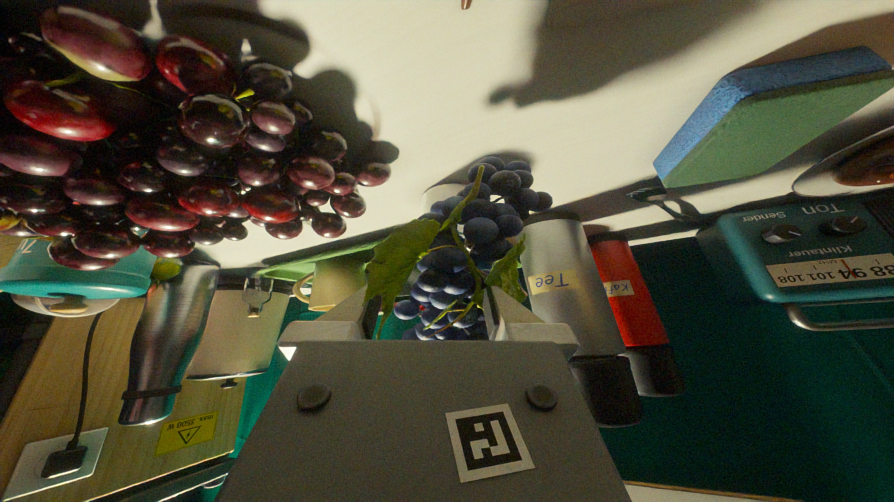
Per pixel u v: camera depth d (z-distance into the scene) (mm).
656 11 123
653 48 139
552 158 223
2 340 485
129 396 335
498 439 52
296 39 125
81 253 157
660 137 206
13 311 889
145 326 361
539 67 146
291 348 85
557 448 51
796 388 476
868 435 424
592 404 243
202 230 172
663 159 220
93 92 122
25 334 458
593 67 147
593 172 247
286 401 57
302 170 154
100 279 253
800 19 130
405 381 61
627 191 286
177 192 149
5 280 228
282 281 565
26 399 434
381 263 106
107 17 101
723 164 198
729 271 347
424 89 154
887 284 272
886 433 417
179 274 394
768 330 514
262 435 51
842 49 146
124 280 268
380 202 278
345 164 201
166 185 146
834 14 128
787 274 297
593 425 55
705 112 171
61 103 106
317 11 115
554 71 148
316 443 50
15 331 474
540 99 166
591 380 248
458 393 59
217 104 116
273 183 165
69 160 127
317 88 150
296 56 132
